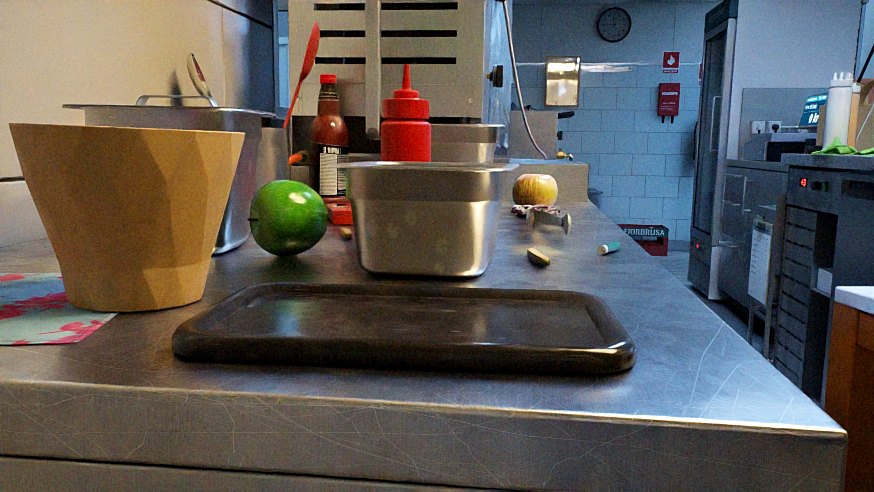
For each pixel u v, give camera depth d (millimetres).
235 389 345
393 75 1327
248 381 356
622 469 321
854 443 737
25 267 661
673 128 6526
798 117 4222
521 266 704
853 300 721
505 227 1034
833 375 753
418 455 332
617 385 358
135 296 488
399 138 795
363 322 448
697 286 4760
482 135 1115
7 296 536
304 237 717
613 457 321
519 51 6598
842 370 738
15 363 381
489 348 376
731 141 4308
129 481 353
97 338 430
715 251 4411
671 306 538
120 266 479
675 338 448
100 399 348
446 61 1417
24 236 838
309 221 714
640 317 502
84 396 349
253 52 1500
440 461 331
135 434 349
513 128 2852
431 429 329
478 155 1124
